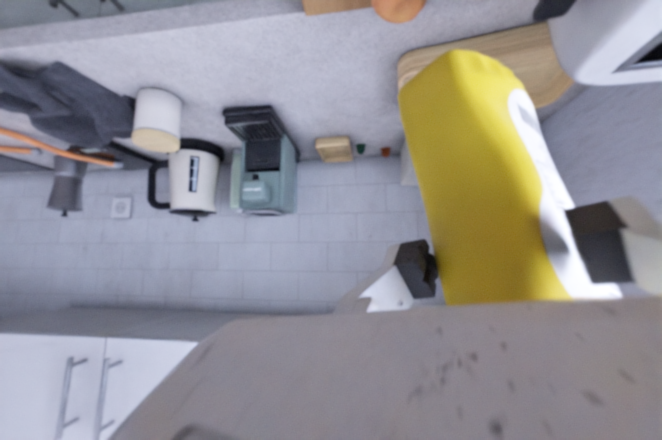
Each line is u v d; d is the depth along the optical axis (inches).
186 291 40.51
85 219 45.11
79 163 39.99
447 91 4.74
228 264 40.10
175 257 41.59
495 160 4.16
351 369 2.47
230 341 3.93
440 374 2.03
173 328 30.33
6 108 25.09
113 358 26.70
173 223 42.48
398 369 2.24
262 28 17.39
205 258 40.80
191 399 3.27
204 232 41.44
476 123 4.38
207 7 17.39
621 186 20.84
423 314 2.61
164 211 43.04
